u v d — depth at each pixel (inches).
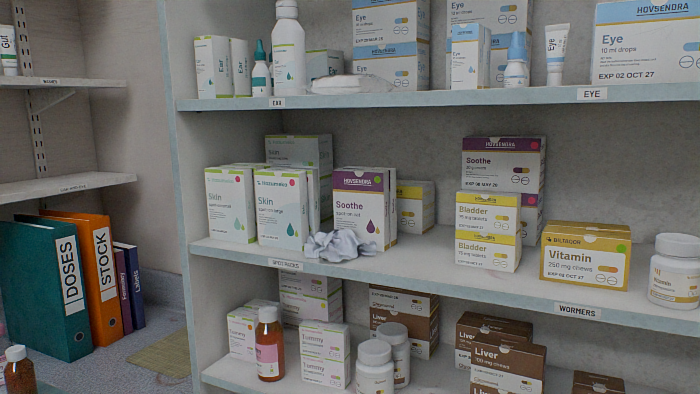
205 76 31.13
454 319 36.88
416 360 35.14
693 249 20.09
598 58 20.52
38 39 48.15
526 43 28.35
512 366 26.52
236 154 36.13
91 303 43.48
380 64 32.77
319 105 25.88
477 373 27.61
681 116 27.98
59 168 50.87
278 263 29.14
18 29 46.01
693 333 19.65
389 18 31.88
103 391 37.07
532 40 30.91
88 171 53.09
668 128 28.37
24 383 38.42
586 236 22.98
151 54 47.63
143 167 51.10
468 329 33.00
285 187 29.77
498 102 21.58
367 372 28.85
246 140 37.02
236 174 31.32
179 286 50.46
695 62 19.18
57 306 40.56
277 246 30.93
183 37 30.95
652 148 28.92
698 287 20.38
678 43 19.30
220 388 36.31
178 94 30.91
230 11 34.55
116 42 49.63
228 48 31.64
